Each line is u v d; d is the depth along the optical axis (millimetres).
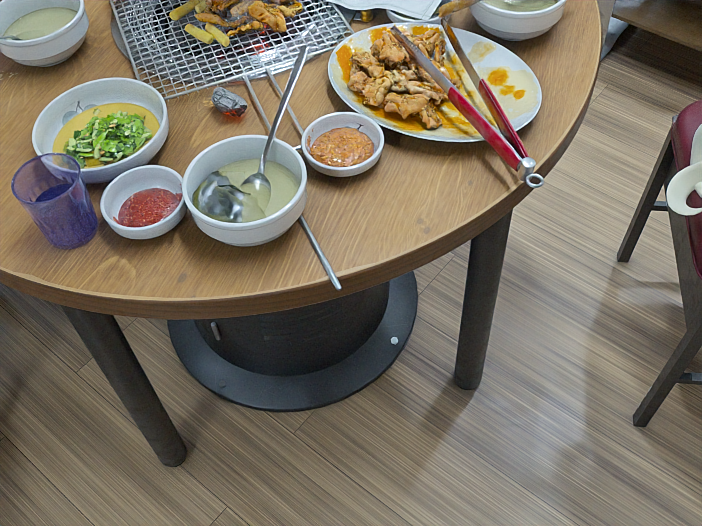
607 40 2080
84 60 995
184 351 1547
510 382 1488
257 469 1407
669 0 1942
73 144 873
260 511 1359
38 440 1462
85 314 991
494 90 906
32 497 1393
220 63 960
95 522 1360
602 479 1361
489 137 815
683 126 1250
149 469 1417
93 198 843
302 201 765
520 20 916
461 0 901
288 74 954
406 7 981
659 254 1655
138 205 817
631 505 1329
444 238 789
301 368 1462
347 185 835
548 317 1573
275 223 742
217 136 893
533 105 867
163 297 757
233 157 817
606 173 1806
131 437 1458
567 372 1495
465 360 1388
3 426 1484
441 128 869
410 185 831
